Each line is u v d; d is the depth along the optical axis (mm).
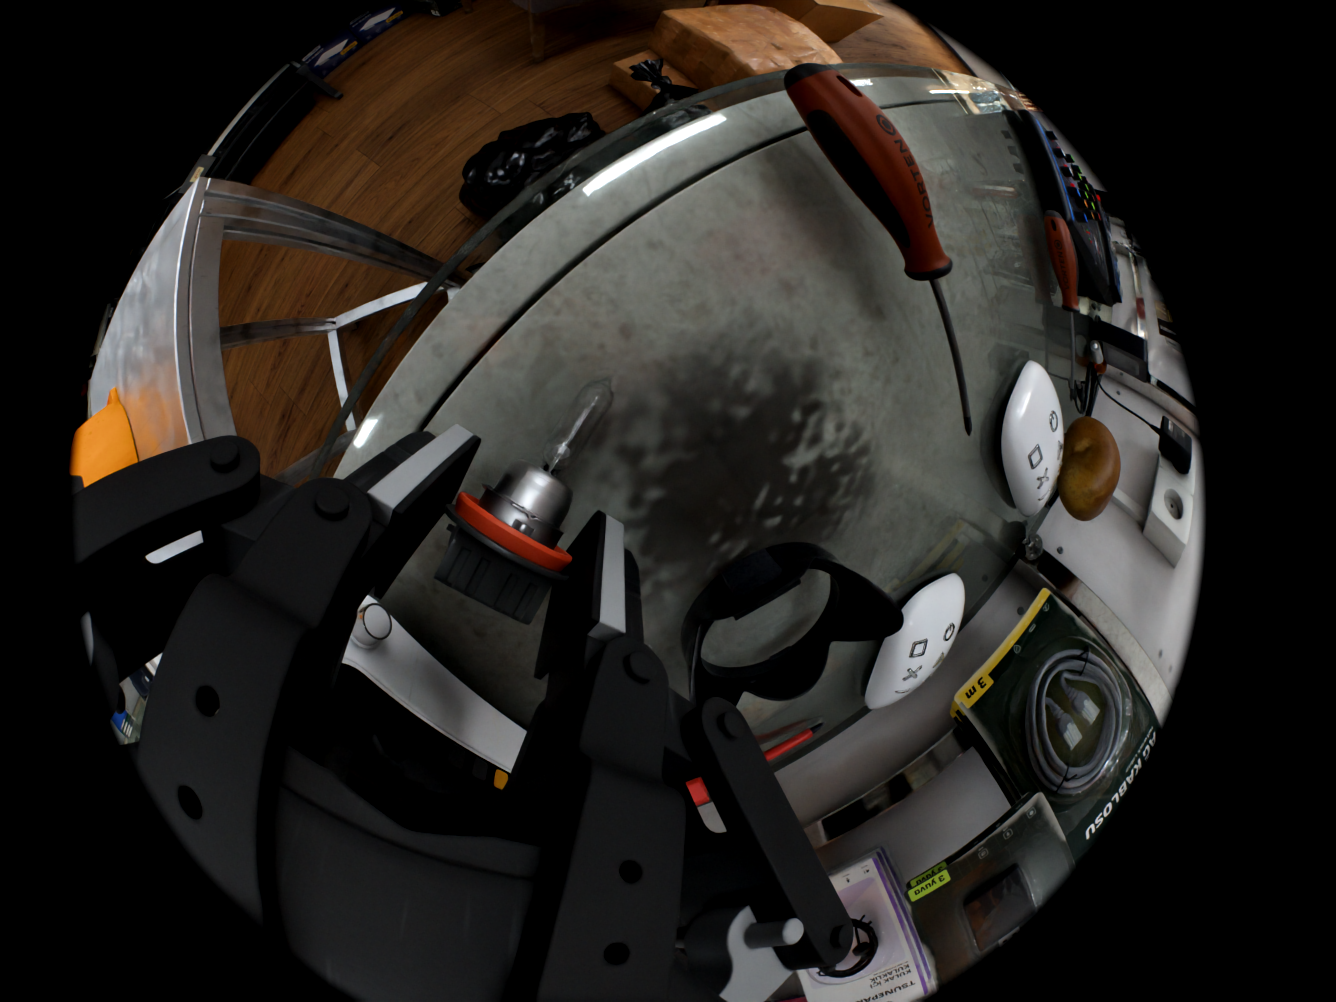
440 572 60
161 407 65
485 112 501
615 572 67
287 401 789
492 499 67
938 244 55
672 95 391
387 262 380
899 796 171
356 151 429
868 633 117
